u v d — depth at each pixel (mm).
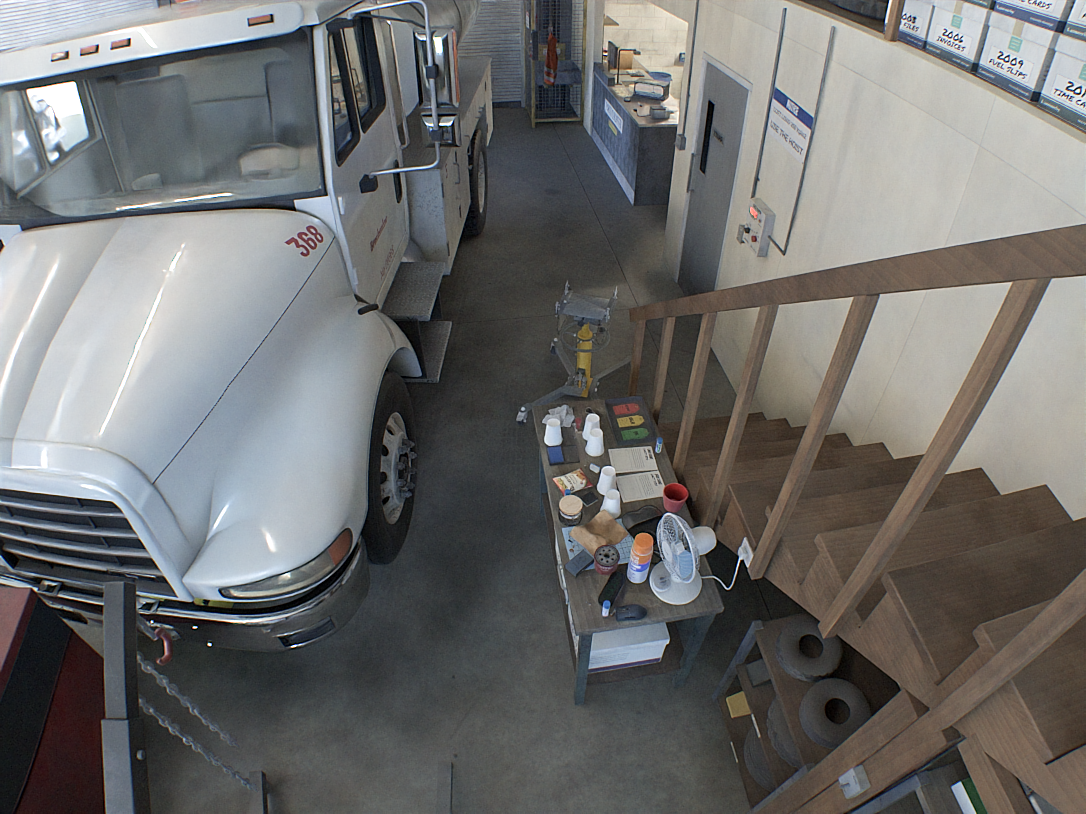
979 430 2189
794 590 1922
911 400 2609
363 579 2692
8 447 1912
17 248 2513
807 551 1928
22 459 1907
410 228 4380
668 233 5757
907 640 1334
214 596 2331
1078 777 816
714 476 2429
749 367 2020
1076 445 1714
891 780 1371
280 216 2585
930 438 2496
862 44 2555
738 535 2367
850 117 2772
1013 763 962
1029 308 893
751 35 3601
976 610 1308
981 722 1063
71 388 2022
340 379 2634
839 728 1990
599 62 7854
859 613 1540
